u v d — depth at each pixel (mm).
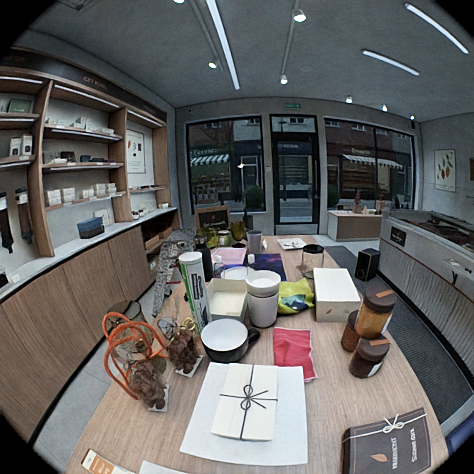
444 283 893
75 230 1313
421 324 1085
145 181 2577
